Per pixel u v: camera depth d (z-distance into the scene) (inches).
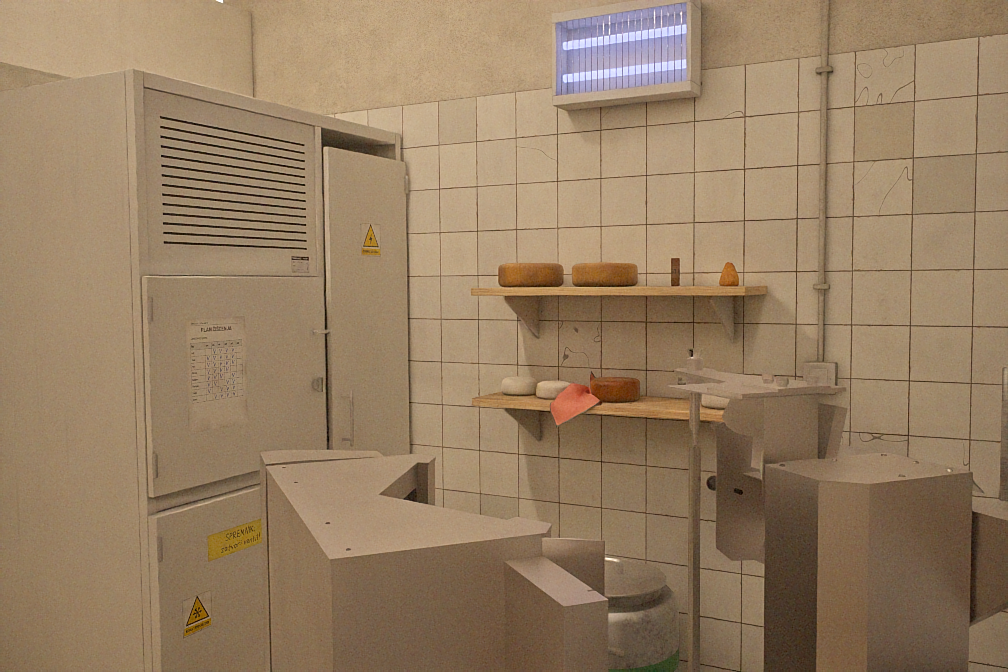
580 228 113.57
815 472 44.24
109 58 115.17
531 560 43.15
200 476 93.21
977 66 92.07
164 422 88.99
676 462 109.38
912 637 43.19
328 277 111.03
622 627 94.17
